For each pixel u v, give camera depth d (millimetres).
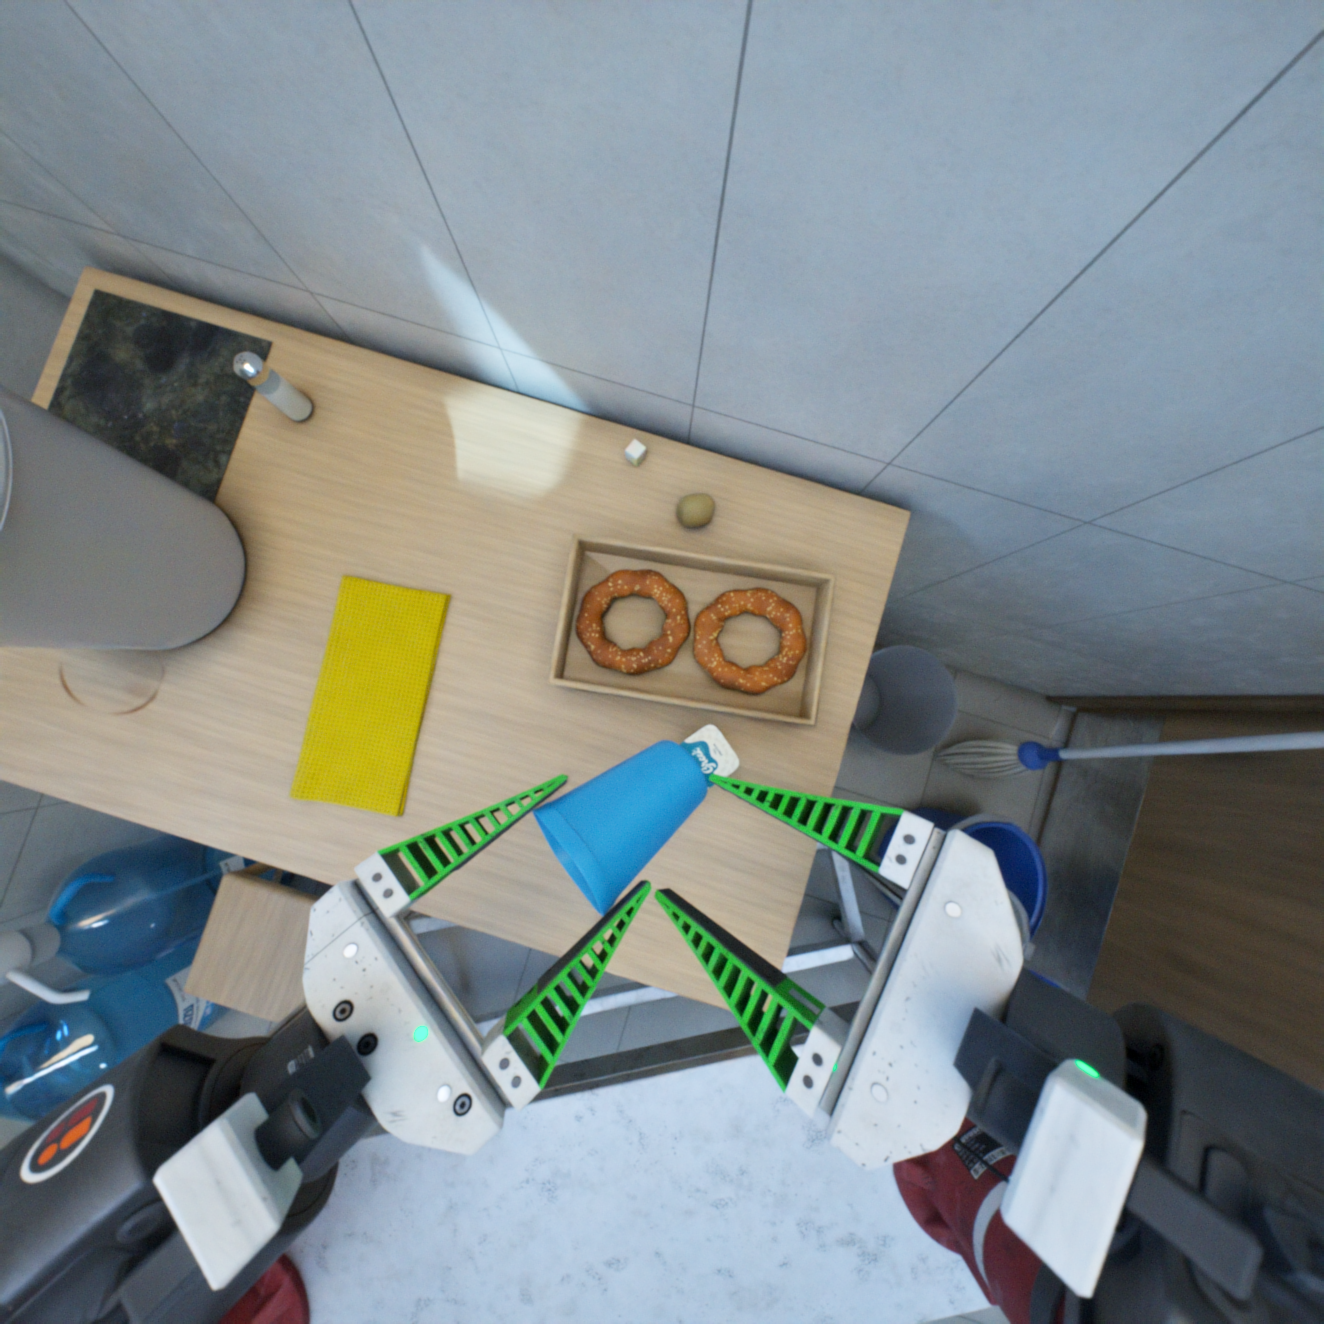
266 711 572
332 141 354
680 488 588
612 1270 507
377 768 564
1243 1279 89
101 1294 138
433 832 230
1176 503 456
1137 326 312
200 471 587
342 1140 179
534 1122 516
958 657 1199
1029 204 267
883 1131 163
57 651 576
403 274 468
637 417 587
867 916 1279
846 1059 186
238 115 357
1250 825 868
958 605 867
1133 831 1057
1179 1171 117
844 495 588
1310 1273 95
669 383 507
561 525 585
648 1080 518
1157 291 289
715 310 399
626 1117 516
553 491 588
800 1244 509
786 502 587
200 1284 149
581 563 573
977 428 439
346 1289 506
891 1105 164
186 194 450
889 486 570
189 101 357
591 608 544
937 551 692
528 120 301
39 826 912
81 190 489
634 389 535
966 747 1200
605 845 236
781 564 583
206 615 545
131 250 564
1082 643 866
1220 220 249
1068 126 232
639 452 570
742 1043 544
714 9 230
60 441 394
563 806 254
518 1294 506
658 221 339
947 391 409
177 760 568
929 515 605
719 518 586
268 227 460
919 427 460
